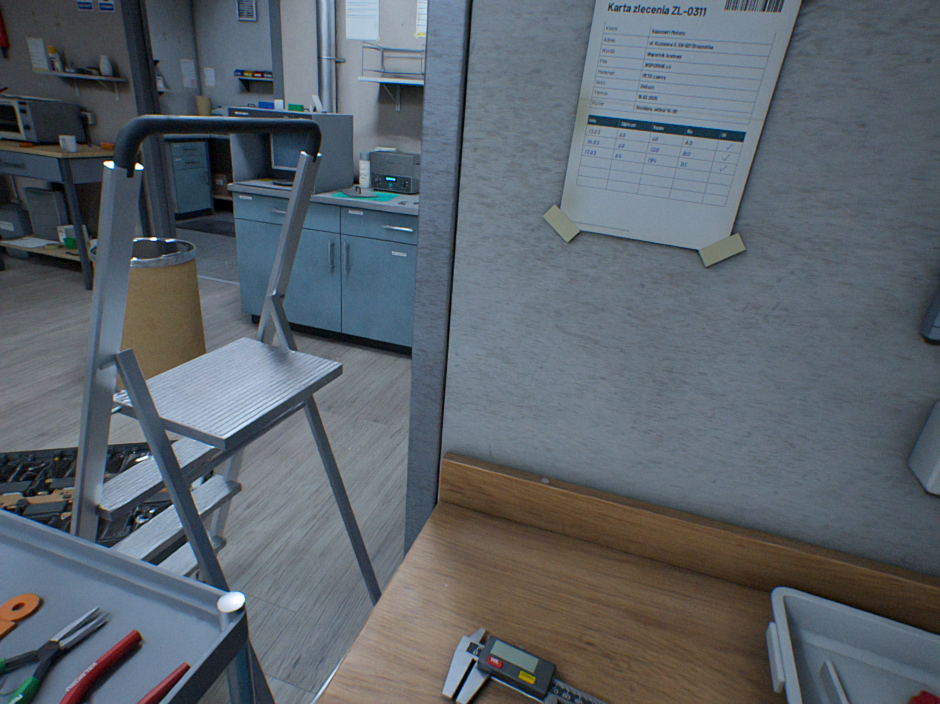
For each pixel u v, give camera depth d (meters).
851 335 0.480
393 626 0.502
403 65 3.208
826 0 0.409
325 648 1.471
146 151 4.000
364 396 2.754
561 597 0.546
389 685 0.451
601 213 0.509
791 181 0.455
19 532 0.636
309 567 1.723
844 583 0.540
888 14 0.401
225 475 1.402
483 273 0.570
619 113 0.475
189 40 6.458
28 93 4.170
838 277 0.468
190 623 0.547
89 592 0.572
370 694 0.443
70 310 3.502
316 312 3.252
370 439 2.407
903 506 0.516
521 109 0.503
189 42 6.463
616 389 0.567
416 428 0.663
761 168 0.458
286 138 3.238
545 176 0.517
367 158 3.276
